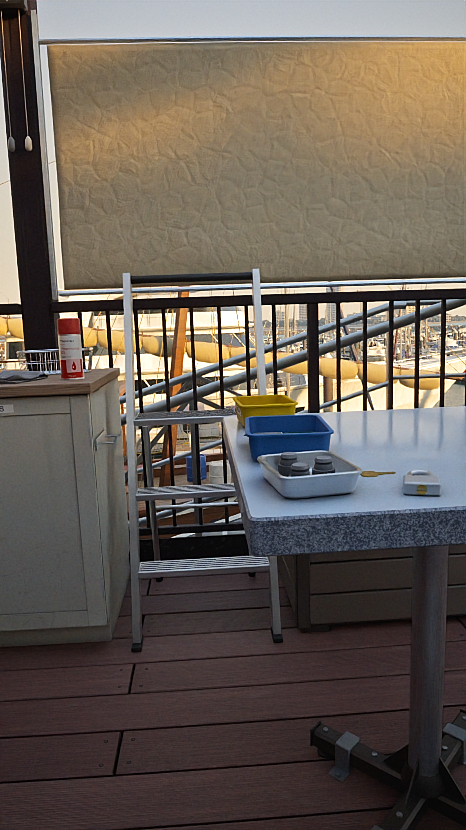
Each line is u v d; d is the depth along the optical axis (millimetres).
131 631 1760
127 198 2056
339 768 1176
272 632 1697
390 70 2040
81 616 1615
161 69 1996
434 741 1026
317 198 2093
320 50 2017
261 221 2093
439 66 2048
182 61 1996
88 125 2012
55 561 1589
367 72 2037
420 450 889
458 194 2119
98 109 2005
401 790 1085
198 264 2100
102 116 2010
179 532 2253
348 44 2019
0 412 1512
